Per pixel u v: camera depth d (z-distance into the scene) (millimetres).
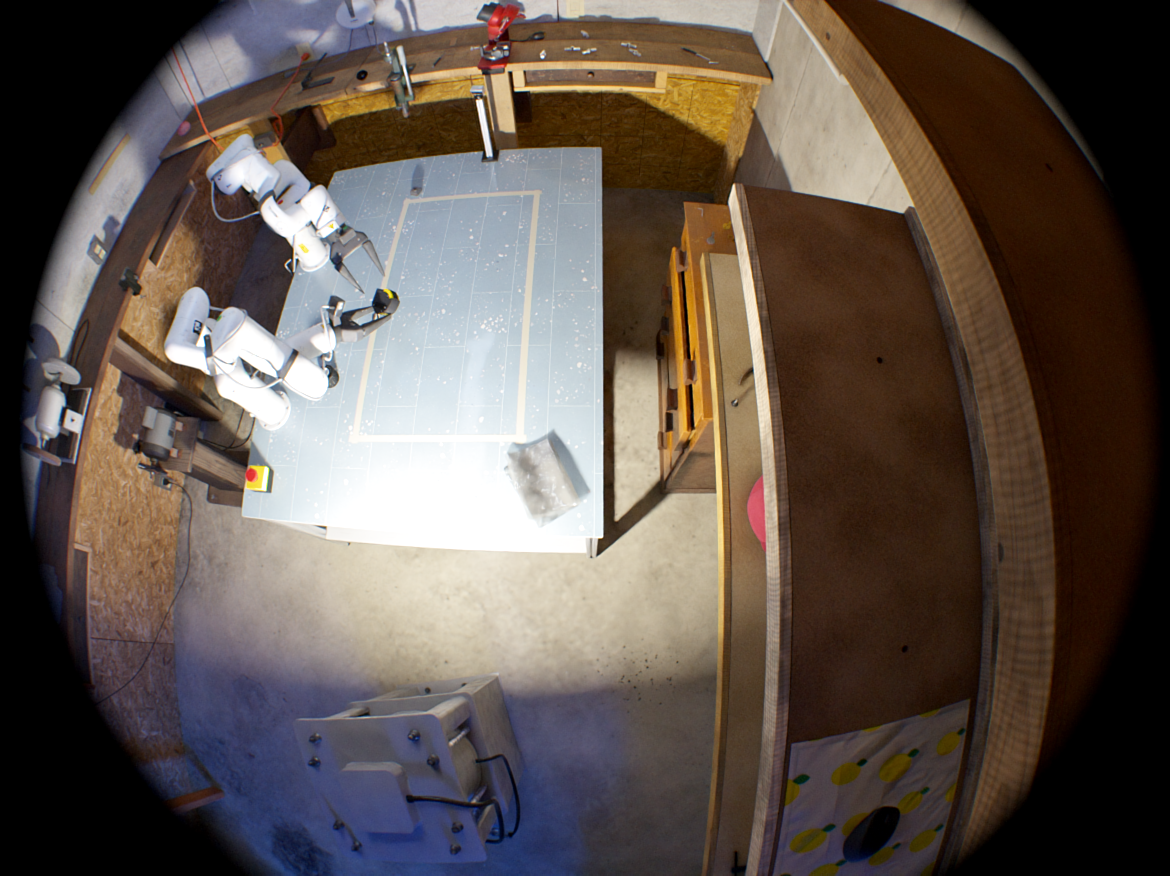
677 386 1568
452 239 1589
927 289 721
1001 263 220
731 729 976
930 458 628
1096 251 237
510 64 1460
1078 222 246
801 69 1225
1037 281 219
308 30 1406
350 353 1457
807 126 1280
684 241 1544
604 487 2089
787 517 605
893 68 289
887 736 505
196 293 862
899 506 607
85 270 1192
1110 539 166
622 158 2384
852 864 436
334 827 883
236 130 1854
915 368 672
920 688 525
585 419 1392
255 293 2416
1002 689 184
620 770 1719
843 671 541
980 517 594
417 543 1784
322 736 1007
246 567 1945
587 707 1809
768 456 651
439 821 947
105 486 1440
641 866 1554
